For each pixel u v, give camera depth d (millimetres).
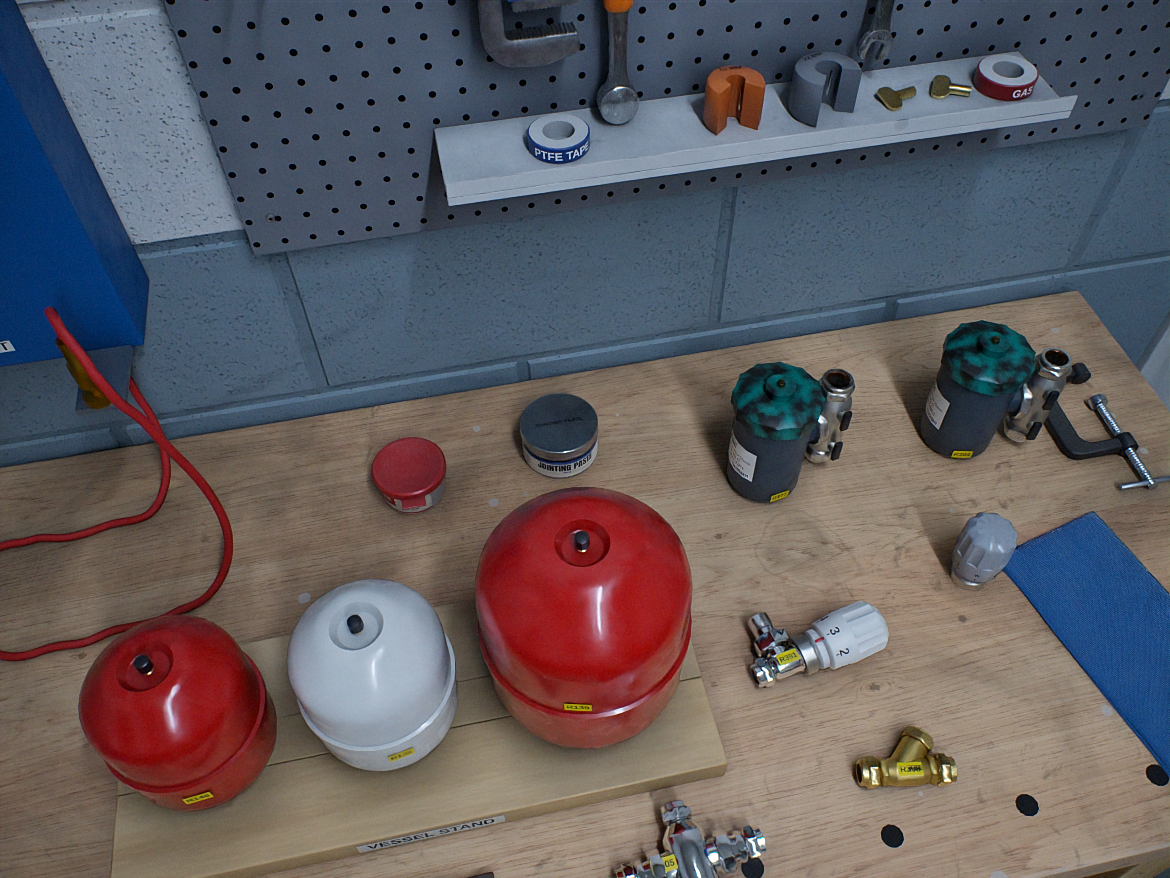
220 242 923
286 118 809
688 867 767
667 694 782
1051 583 954
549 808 817
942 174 1039
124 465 1063
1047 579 957
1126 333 1327
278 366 1053
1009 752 855
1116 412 1090
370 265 975
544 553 695
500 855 808
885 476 1040
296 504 1028
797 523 1005
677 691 862
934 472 1043
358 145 842
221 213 894
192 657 713
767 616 913
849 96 839
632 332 1127
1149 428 1076
